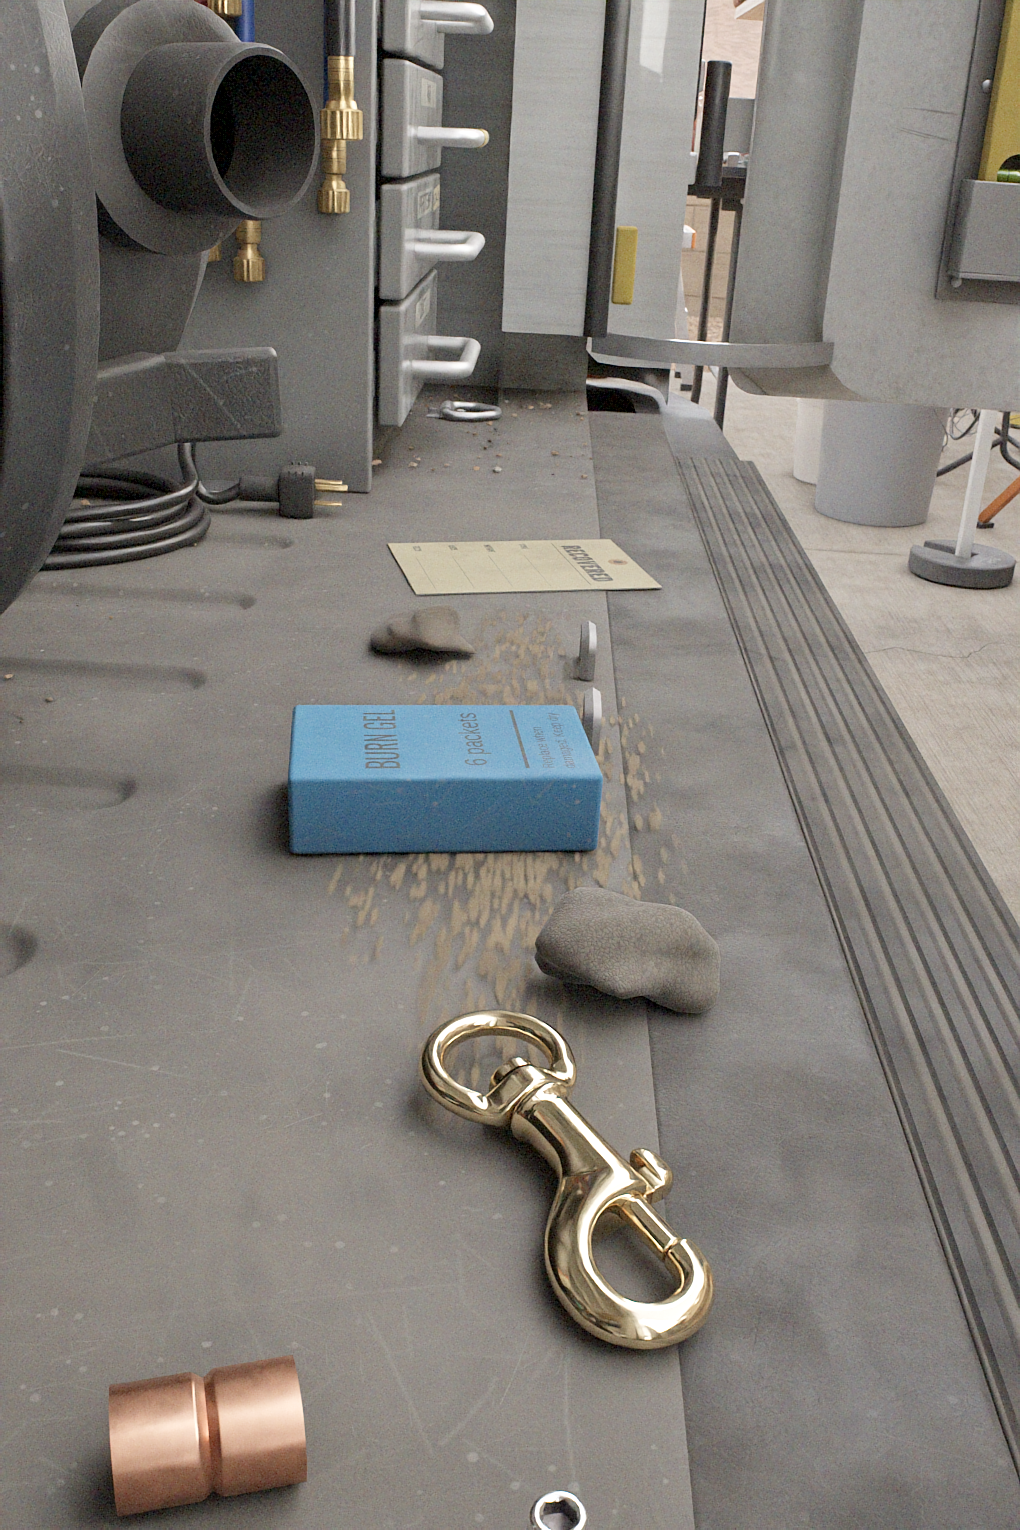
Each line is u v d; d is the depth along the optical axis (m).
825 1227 0.306
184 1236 0.293
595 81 1.050
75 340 0.362
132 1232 0.293
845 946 0.434
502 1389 0.261
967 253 1.101
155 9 0.386
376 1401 0.257
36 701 0.550
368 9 0.761
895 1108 0.348
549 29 1.036
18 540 0.399
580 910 0.377
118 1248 0.289
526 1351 0.270
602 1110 0.338
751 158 1.169
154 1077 0.341
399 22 0.778
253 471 0.873
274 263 0.820
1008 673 2.302
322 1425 0.252
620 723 0.556
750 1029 0.373
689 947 0.372
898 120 1.100
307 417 0.858
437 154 1.011
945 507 3.346
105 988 0.374
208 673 0.586
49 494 0.392
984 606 2.634
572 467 0.973
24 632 0.621
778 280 1.192
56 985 0.374
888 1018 0.400
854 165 1.116
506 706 0.492
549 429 1.091
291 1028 0.362
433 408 1.120
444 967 0.392
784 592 0.769
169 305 0.459
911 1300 0.287
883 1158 0.327
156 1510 0.234
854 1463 0.250
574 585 0.718
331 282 0.824
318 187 0.801
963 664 2.331
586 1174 0.298
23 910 0.408
